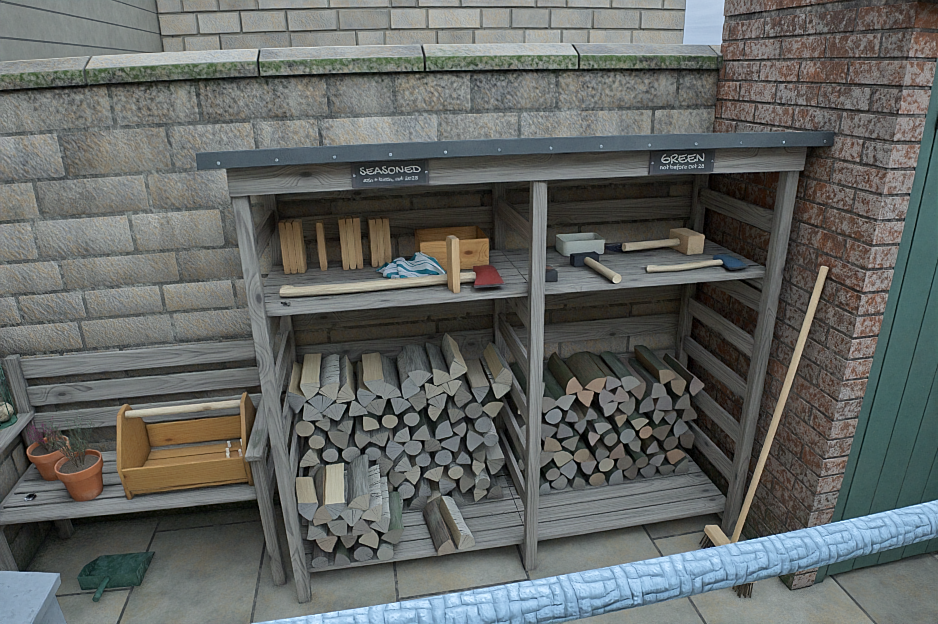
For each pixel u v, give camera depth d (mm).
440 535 2352
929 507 73
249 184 1684
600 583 59
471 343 2670
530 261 1958
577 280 2109
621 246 2500
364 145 1635
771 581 2305
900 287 1847
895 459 2117
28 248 2217
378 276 2190
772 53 2115
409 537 2421
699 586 62
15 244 2203
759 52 2185
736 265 2176
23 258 2227
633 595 60
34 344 2344
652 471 2736
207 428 2432
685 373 2639
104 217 2232
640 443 2658
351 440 2457
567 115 2411
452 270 1978
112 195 2207
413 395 2369
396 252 2487
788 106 2068
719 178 2524
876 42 1668
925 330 1929
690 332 2801
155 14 4842
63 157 2134
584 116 2424
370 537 2265
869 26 1685
